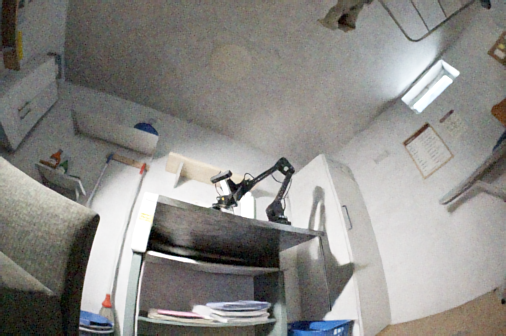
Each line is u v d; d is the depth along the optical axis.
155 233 0.840
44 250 0.192
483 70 0.585
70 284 0.204
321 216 1.609
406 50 1.179
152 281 0.988
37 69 0.638
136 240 0.742
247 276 1.360
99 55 1.206
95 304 0.683
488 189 0.619
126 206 1.172
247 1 1.041
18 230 0.160
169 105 1.815
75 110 1.018
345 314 1.000
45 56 0.710
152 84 1.590
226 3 1.048
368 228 1.544
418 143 1.363
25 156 0.764
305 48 1.365
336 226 1.421
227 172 0.868
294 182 2.132
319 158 1.869
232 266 0.943
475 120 0.771
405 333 0.664
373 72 1.467
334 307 1.109
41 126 0.952
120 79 1.477
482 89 0.650
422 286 0.924
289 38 1.299
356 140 2.164
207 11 1.092
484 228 0.584
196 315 0.781
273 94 1.767
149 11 1.004
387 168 1.667
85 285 0.712
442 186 1.058
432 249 0.984
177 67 1.482
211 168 1.503
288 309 1.331
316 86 1.674
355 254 1.214
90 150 1.198
